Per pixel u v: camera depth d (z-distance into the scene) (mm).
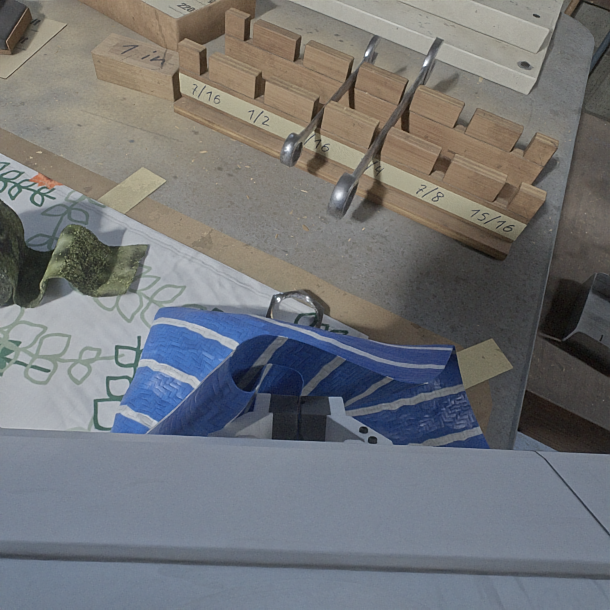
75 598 68
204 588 71
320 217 360
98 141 370
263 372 155
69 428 243
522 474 102
